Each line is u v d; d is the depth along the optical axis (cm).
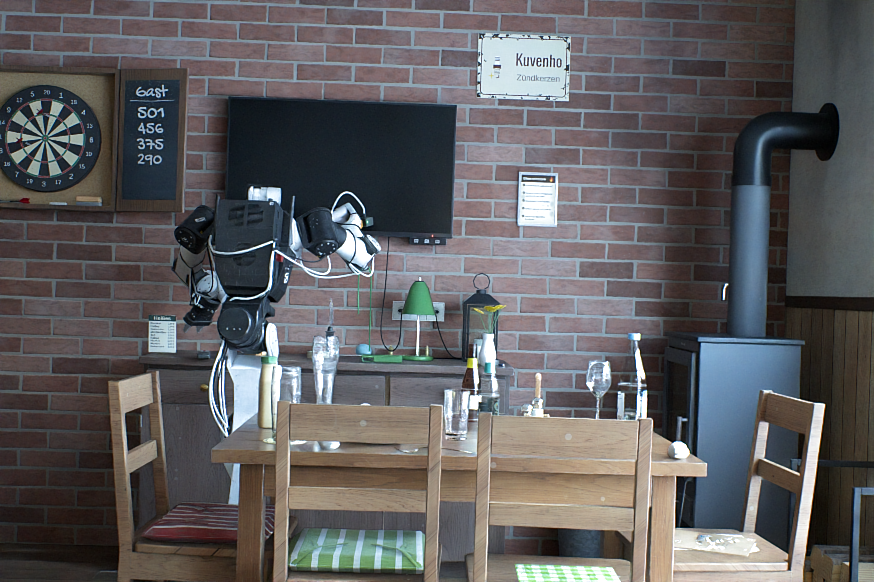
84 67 454.8
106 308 455.0
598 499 260.3
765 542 300.2
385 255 458.1
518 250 459.6
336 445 257.7
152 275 455.6
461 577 422.6
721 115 462.2
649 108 461.1
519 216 458.5
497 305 420.6
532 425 231.9
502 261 459.5
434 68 458.7
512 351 459.9
